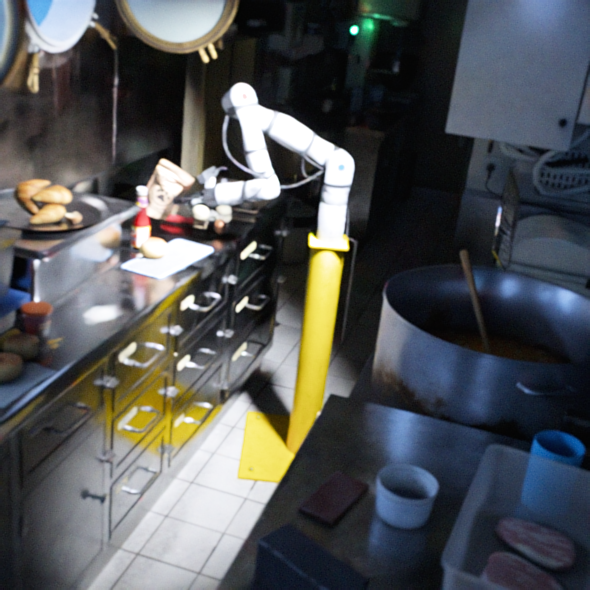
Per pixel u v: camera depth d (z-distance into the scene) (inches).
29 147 107.67
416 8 243.26
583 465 65.77
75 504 88.96
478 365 68.79
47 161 112.33
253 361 144.51
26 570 81.52
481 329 82.06
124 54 126.34
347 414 69.37
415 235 247.18
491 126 129.53
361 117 214.41
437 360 70.71
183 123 152.64
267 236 137.15
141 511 113.55
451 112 130.69
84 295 95.99
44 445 79.76
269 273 142.32
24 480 77.16
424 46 268.99
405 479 58.86
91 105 120.33
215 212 130.35
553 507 58.55
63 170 116.69
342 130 212.22
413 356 72.63
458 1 261.28
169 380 107.84
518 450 66.86
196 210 126.28
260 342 144.40
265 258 138.71
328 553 48.62
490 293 88.91
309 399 128.36
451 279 88.15
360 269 215.59
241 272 127.78
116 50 123.83
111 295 96.76
